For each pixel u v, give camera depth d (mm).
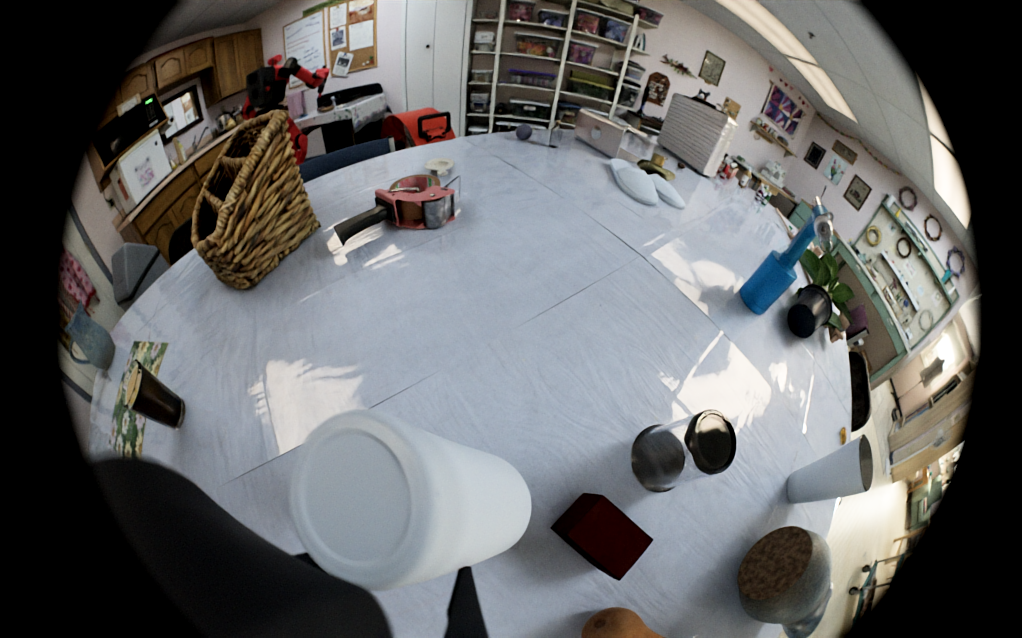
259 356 256
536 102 2044
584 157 793
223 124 1030
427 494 55
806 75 789
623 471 243
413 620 118
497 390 289
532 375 306
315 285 344
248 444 184
